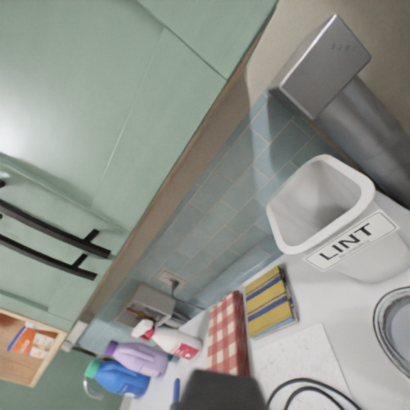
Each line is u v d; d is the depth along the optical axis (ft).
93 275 0.906
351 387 0.978
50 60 0.546
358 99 1.089
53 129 0.654
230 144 1.655
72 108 0.612
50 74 0.565
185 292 2.897
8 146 0.703
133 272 2.744
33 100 0.609
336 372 1.056
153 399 2.458
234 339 1.684
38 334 2.052
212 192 1.925
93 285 1.100
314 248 0.931
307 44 1.018
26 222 0.715
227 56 0.486
